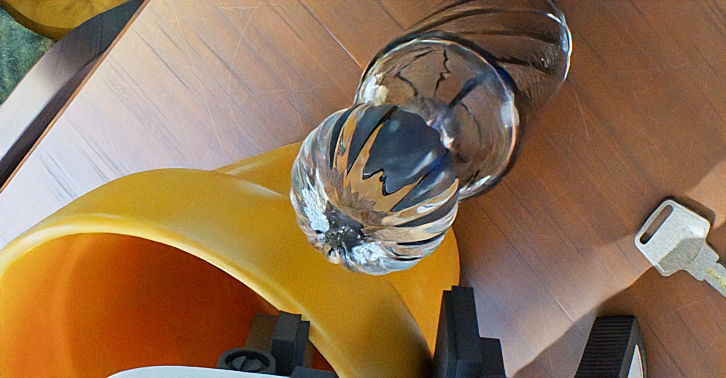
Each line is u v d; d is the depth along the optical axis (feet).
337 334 0.663
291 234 0.720
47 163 1.373
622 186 0.858
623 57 0.809
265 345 0.675
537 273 0.957
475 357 0.588
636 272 0.879
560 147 0.888
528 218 0.941
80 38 2.356
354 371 0.655
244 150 1.146
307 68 1.046
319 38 1.020
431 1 0.919
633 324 0.882
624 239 0.876
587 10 0.815
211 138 1.171
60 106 2.505
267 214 0.735
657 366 0.897
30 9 4.401
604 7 0.803
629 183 0.851
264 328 0.700
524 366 1.009
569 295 0.941
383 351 0.682
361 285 0.708
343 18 0.992
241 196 0.754
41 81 2.376
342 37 1.002
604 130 0.850
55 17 4.325
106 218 0.746
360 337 0.674
